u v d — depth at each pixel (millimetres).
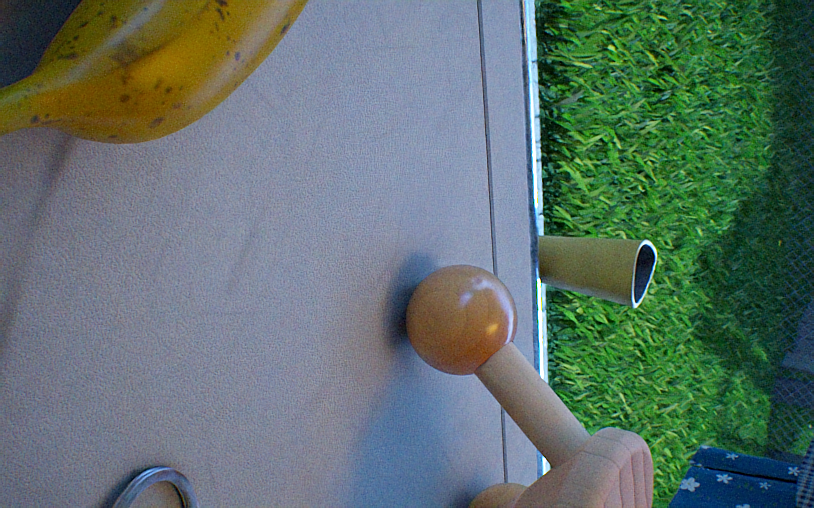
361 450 322
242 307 261
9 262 195
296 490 295
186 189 236
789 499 1962
